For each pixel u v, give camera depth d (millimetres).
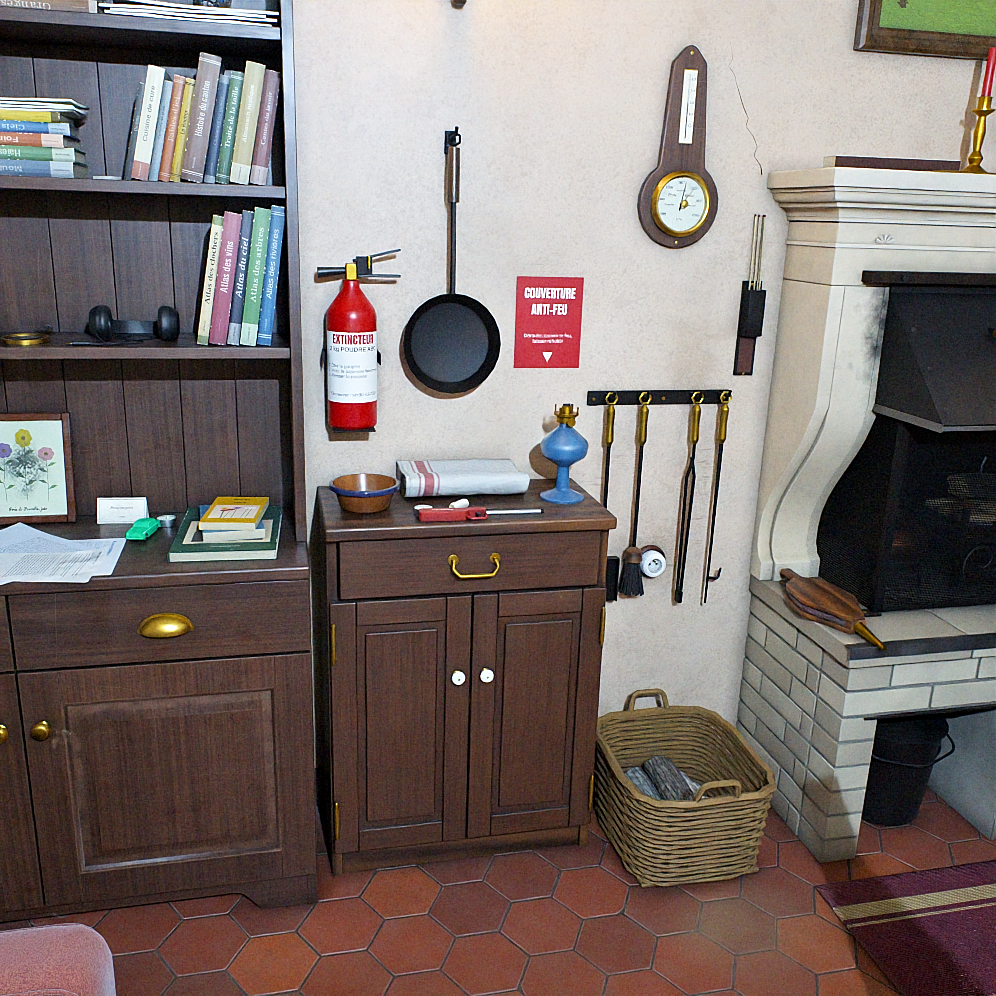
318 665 2316
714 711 2461
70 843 1884
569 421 2057
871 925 2058
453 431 2226
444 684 2071
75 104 1719
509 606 2044
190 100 1745
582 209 2146
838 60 2183
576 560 2049
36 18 1599
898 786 2365
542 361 2224
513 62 2025
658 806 2067
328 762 2162
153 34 1675
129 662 1807
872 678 2135
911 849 2325
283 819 1978
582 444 2081
